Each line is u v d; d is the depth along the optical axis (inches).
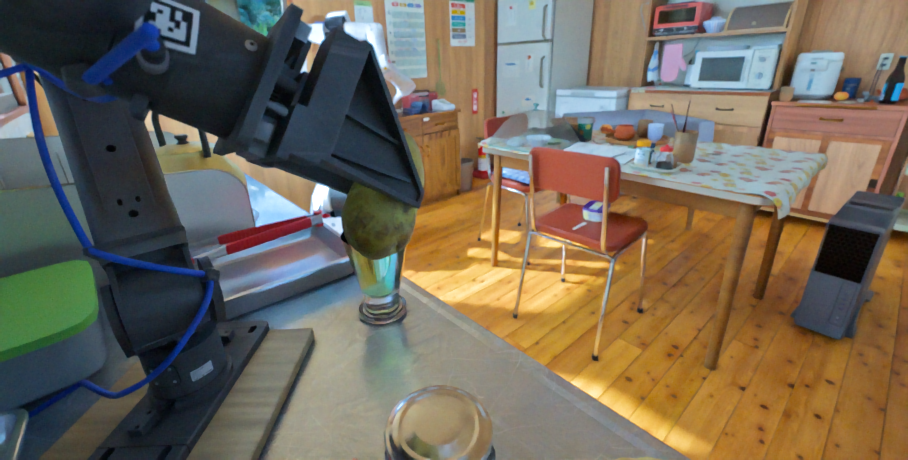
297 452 13.25
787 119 97.40
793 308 69.57
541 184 60.20
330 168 8.05
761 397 51.99
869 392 52.11
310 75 7.81
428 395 11.41
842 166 92.87
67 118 12.57
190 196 26.20
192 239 26.91
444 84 138.46
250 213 29.00
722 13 114.98
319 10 104.70
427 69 132.15
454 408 10.92
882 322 65.19
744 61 102.17
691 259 87.40
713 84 108.48
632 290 76.74
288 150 6.96
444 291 78.85
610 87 135.98
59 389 16.31
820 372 55.63
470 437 10.09
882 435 46.40
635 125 90.68
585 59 147.61
